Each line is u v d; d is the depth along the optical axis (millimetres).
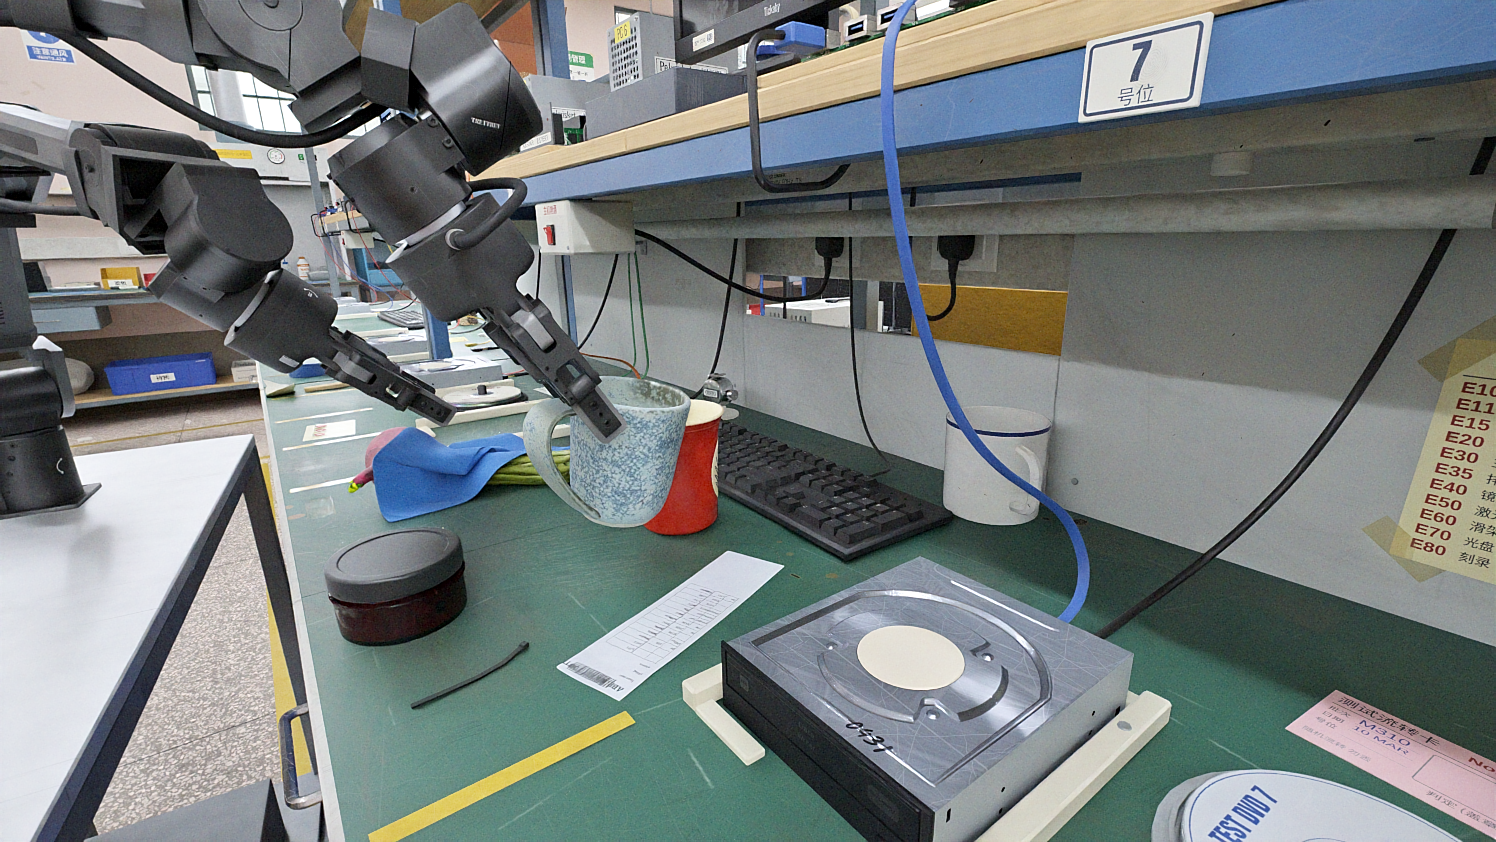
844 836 296
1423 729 352
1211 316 512
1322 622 449
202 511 721
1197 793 295
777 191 417
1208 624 449
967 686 330
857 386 822
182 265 456
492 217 350
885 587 424
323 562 560
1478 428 408
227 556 2302
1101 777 314
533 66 2409
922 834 263
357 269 4794
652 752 347
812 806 312
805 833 298
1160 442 559
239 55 320
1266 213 388
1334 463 468
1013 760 293
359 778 333
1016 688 332
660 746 351
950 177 536
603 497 481
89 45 299
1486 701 372
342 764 343
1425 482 431
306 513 662
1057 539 576
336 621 472
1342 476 466
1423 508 434
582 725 367
